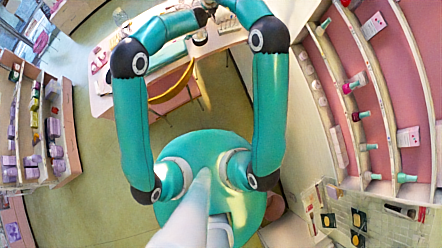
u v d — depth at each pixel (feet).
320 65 1.614
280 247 3.065
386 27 0.544
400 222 0.643
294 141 3.053
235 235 1.942
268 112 1.038
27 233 2.928
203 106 4.971
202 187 0.928
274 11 2.050
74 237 4.115
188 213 0.497
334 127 1.581
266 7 0.838
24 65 1.907
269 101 1.000
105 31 5.190
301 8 1.501
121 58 0.763
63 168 3.469
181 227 0.389
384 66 0.720
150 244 0.287
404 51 0.446
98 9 5.331
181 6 2.494
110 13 5.311
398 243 0.599
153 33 0.898
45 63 4.934
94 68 2.420
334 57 1.256
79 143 4.635
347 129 1.475
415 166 0.499
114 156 4.675
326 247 2.151
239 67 4.788
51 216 4.067
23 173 1.804
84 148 4.629
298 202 3.663
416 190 0.430
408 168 0.593
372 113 1.023
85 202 4.393
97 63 2.418
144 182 1.211
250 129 4.953
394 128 0.710
